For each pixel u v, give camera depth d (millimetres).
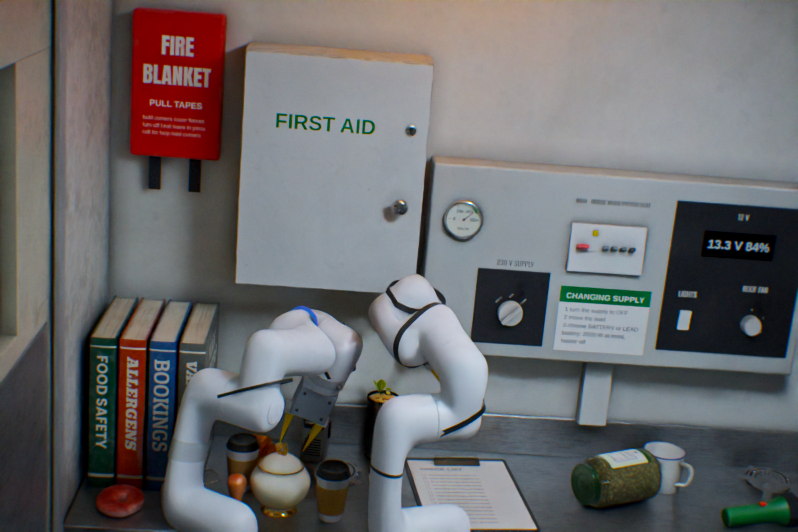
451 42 2436
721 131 2507
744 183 2474
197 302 2538
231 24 2410
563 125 2491
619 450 2686
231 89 2446
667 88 2478
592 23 2435
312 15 2411
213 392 1971
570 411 2670
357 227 2380
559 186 2438
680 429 2678
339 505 2296
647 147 2510
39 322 1970
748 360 2559
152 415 2329
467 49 2441
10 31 1679
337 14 2412
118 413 2367
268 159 2336
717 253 2487
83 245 2264
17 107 1743
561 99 2476
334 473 2273
